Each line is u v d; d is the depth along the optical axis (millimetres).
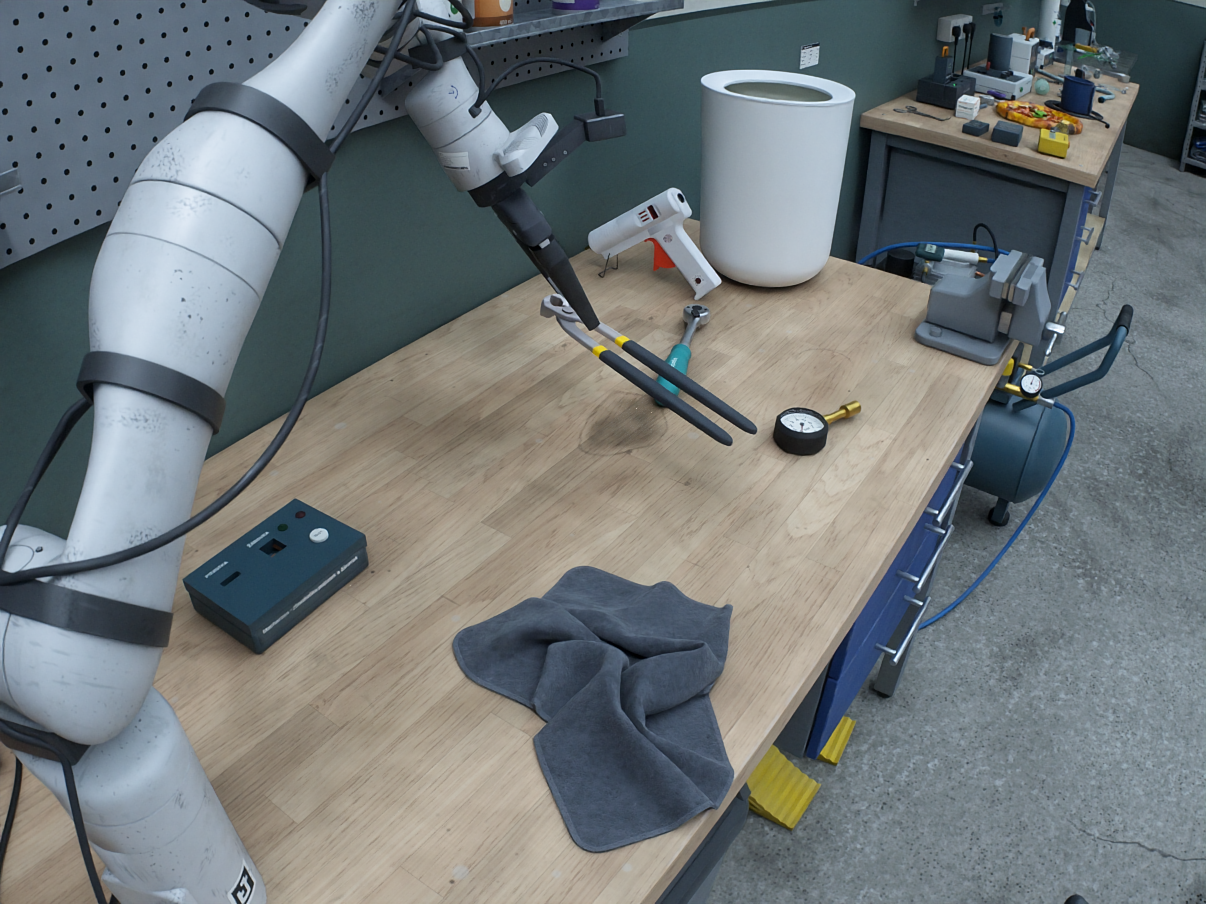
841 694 1229
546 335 1259
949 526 1332
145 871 449
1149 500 2370
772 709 721
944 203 2486
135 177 412
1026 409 2055
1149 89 5811
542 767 668
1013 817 1540
